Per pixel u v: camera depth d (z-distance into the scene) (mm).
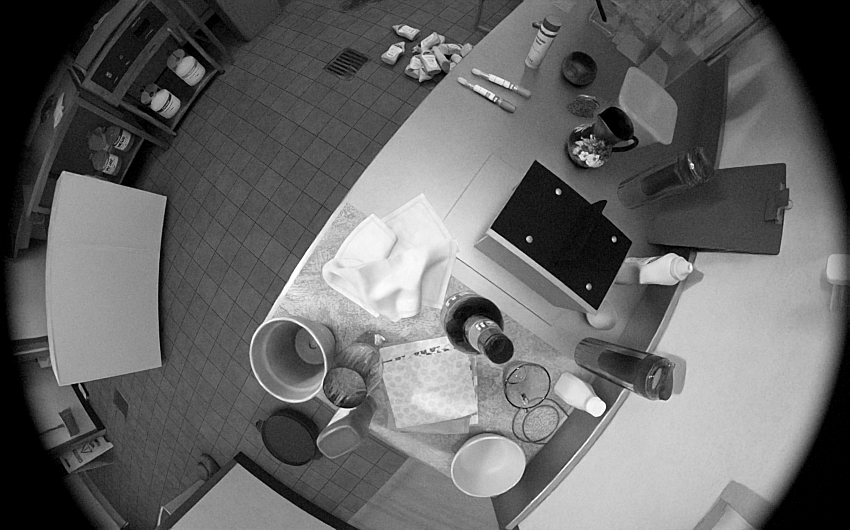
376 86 1474
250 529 924
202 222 1438
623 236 390
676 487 226
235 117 1463
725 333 300
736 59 436
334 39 1487
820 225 158
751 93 364
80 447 1018
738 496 133
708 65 615
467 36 1494
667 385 292
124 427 1368
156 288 1328
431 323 532
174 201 1441
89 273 857
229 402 1401
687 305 419
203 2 1230
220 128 1460
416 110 550
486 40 559
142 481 1347
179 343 1409
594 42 565
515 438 525
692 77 569
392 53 1428
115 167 1158
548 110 553
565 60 516
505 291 533
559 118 553
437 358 517
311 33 1489
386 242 519
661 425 326
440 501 1391
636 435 361
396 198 543
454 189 545
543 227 389
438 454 523
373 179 544
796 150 217
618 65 563
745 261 312
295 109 1466
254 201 1444
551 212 390
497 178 540
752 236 297
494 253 473
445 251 525
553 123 552
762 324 233
